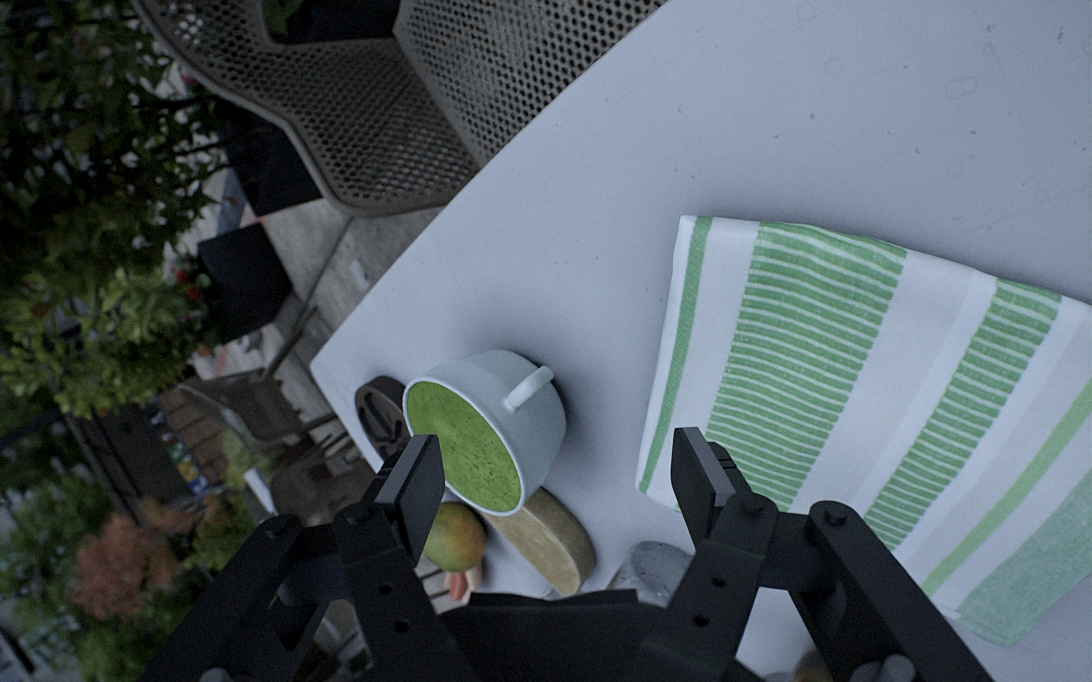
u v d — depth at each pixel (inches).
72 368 60.23
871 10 4.48
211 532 129.44
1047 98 3.71
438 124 23.72
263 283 87.08
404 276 13.20
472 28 20.90
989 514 6.02
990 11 3.66
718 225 6.53
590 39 17.36
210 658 2.17
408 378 16.03
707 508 4.05
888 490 7.02
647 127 7.12
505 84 21.02
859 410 6.84
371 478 66.98
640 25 6.32
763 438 8.05
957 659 1.99
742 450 8.38
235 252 83.70
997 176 4.50
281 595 3.44
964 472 6.01
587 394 10.98
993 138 4.33
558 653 2.48
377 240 64.40
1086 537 4.81
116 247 42.10
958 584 6.78
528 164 8.83
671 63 6.36
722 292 6.90
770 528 3.40
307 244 79.21
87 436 239.10
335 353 19.26
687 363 7.82
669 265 8.14
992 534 6.07
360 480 65.50
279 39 35.61
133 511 261.23
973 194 4.78
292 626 3.28
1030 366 4.88
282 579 3.09
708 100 6.34
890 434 6.61
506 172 9.24
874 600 2.56
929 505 6.69
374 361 17.11
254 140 46.91
